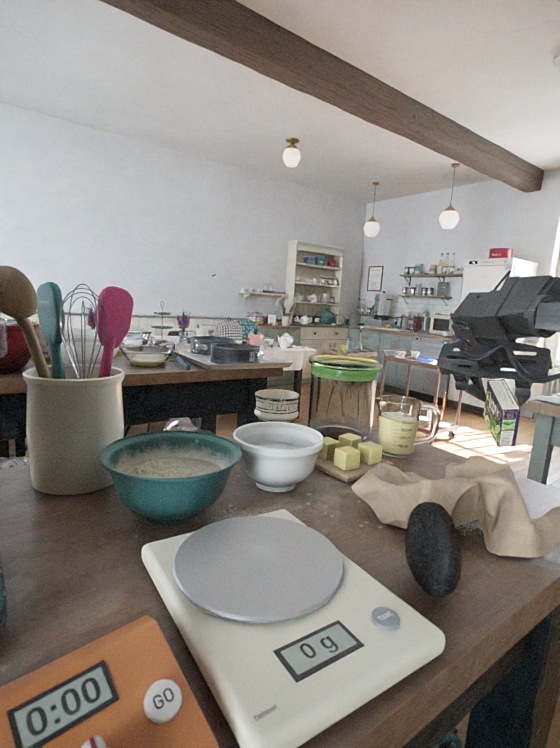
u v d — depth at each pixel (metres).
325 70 2.986
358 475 0.671
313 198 6.597
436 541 0.408
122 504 0.548
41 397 0.536
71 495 0.562
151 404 1.532
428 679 0.315
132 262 5.151
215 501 0.526
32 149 4.371
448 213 5.061
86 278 4.878
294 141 4.610
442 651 0.342
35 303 0.483
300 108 3.873
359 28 2.702
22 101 4.110
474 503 0.536
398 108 3.463
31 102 4.119
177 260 5.480
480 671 0.366
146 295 5.320
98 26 2.859
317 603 0.343
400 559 0.466
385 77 3.256
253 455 0.580
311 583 0.367
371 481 0.547
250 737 0.244
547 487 0.691
